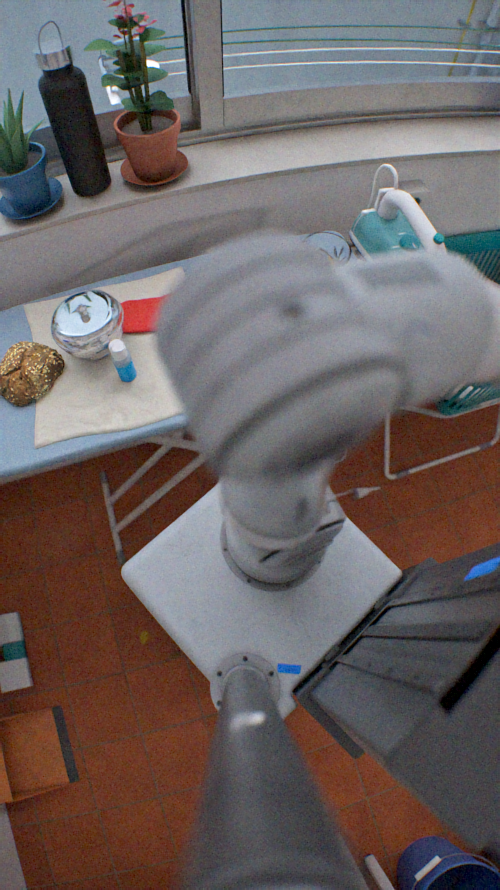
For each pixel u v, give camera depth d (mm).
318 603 580
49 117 584
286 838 91
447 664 271
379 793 1191
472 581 364
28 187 647
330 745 1253
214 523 622
